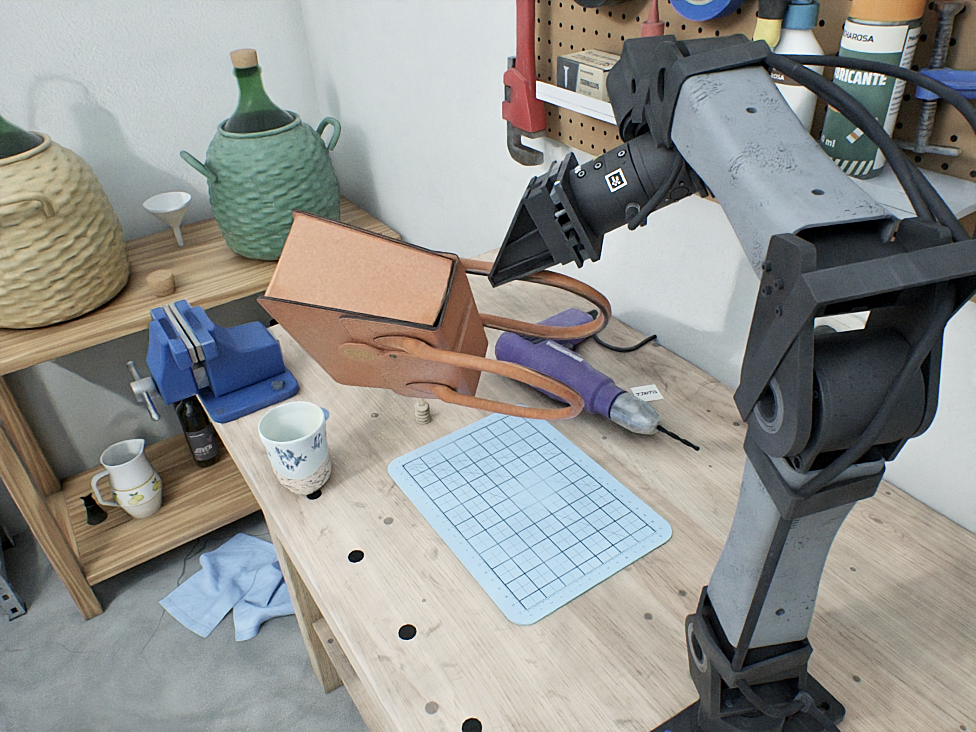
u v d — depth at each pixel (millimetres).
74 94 1679
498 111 1290
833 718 639
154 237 1878
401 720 673
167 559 1980
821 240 398
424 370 747
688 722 644
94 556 1831
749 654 555
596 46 998
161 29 1713
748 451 468
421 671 712
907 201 619
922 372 390
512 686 693
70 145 1721
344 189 2059
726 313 1005
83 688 1684
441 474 928
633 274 1140
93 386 2012
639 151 596
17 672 1729
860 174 678
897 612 733
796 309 367
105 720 1618
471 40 1283
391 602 779
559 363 996
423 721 671
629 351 1127
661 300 1107
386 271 681
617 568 793
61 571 1731
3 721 1632
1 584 1793
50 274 1455
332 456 973
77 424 2037
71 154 1510
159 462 2105
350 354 722
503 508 874
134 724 1606
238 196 1610
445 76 1397
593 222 622
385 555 831
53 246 1441
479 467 934
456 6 1284
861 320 830
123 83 1721
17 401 1901
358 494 912
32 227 1408
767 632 535
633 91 614
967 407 768
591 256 615
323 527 871
